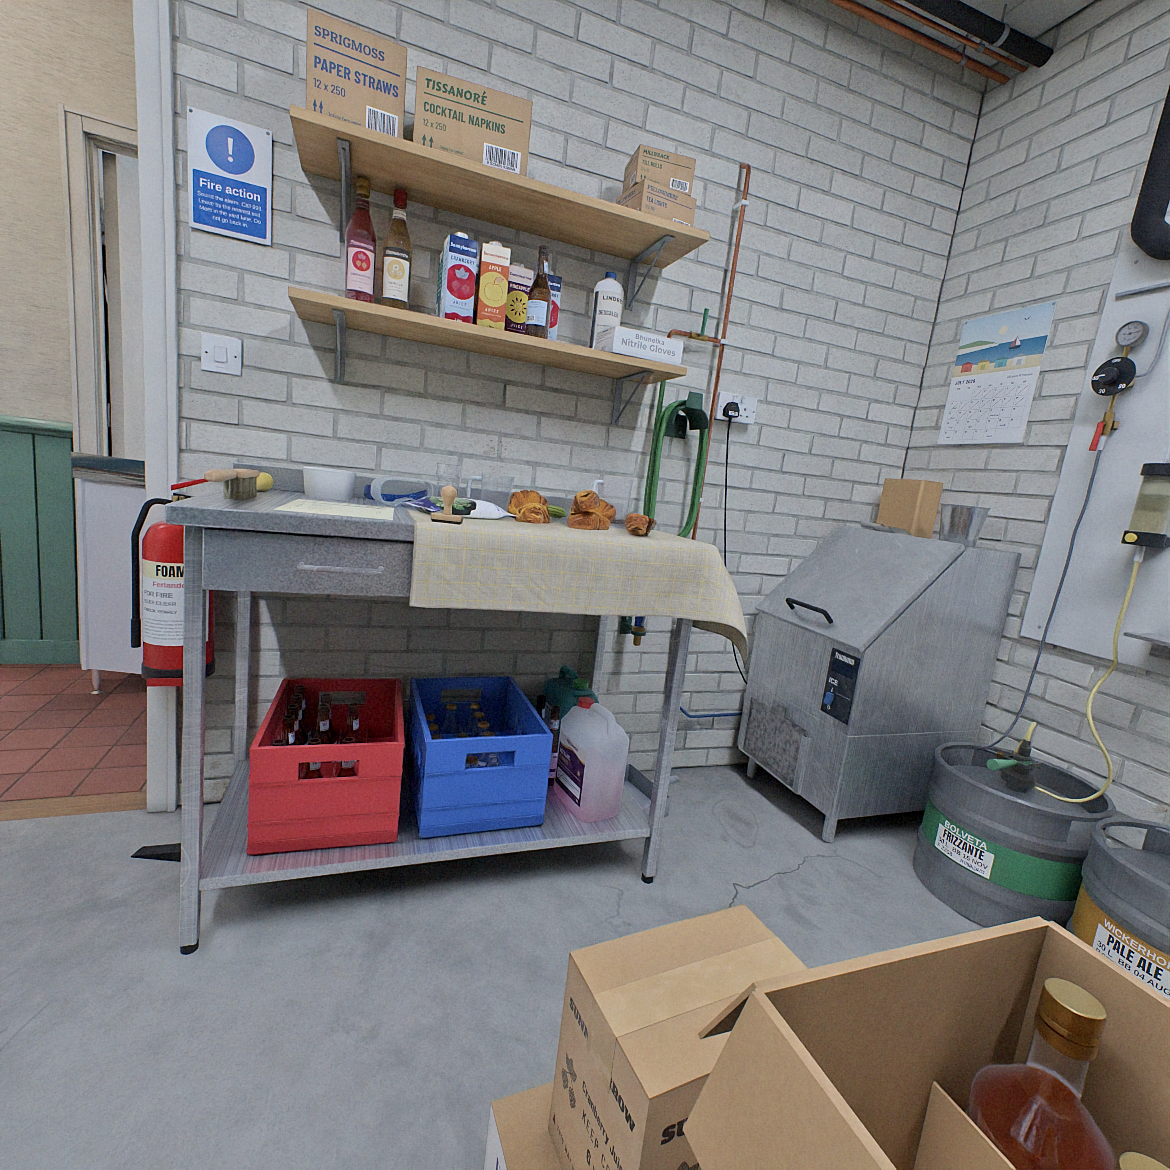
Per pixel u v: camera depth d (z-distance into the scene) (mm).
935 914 1606
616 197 1762
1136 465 1629
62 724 2068
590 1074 606
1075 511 1757
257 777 1256
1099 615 1689
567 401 1831
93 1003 1101
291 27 1438
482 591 1225
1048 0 1827
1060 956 457
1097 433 1661
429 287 1642
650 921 1449
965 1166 428
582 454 1884
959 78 2071
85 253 2333
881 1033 418
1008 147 2030
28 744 1923
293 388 1580
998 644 1912
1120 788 1647
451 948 1302
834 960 1400
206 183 1431
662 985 626
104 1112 934
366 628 1766
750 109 1852
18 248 2285
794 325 2046
